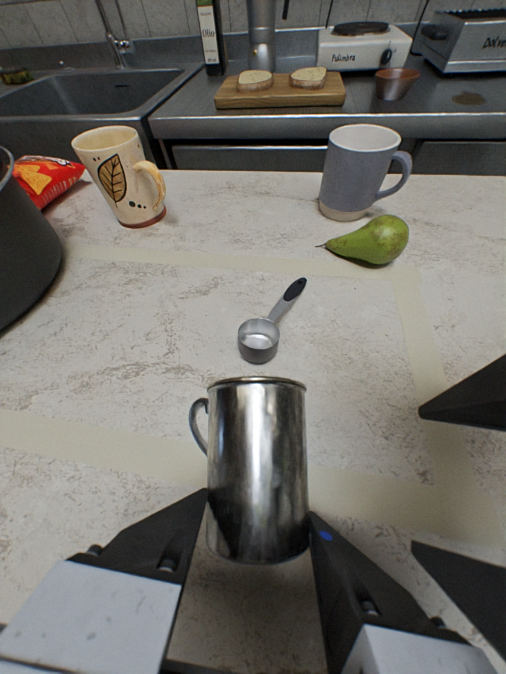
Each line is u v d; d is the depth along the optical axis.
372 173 0.281
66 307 0.282
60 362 0.241
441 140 0.473
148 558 0.080
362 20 0.690
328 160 0.297
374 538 0.155
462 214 0.342
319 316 0.255
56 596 0.064
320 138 0.492
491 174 0.506
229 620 0.139
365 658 0.069
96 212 0.397
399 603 0.085
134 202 0.331
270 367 0.226
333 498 0.168
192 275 0.301
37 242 0.268
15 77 0.783
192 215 0.376
